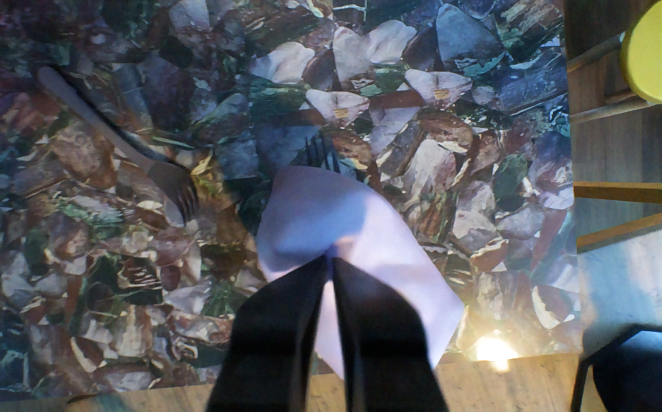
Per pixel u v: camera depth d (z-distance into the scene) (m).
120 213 0.208
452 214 0.188
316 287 0.095
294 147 0.191
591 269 0.320
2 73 0.202
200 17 0.185
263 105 0.189
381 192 0.190
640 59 0.585
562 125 0.176
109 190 0.206
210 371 0.219
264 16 0.182
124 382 0.227
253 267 0.205
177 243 0.207
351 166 0.190
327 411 0.370
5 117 0.206
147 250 0.210
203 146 0.196
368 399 0.054
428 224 0.190
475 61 0.175
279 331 0.064
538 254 0.187
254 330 0.064
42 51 0.197
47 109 0.202
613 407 0.326
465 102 0.179
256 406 0.053
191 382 0.221
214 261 0.207
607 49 0.636
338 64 0.182
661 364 0.308
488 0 0.170
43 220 0.214
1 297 0.226
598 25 0.831
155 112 0.196
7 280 0.224
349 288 0.087
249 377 0.058
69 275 0.218
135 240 0.210
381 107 0.183
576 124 0.870
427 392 0.055
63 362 0.229
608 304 0.323
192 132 0.196
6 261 0.221
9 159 0.210
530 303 0.191
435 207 0.188
